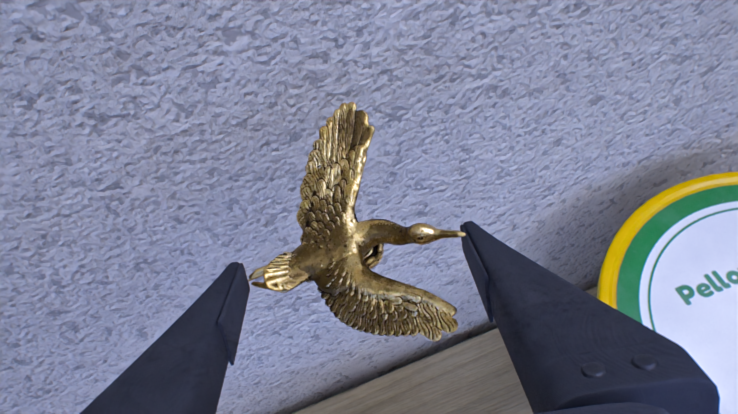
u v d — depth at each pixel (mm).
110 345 363
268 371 468
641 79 349
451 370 525
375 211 355
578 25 295
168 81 237
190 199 291
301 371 490
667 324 350
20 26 200
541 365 133
